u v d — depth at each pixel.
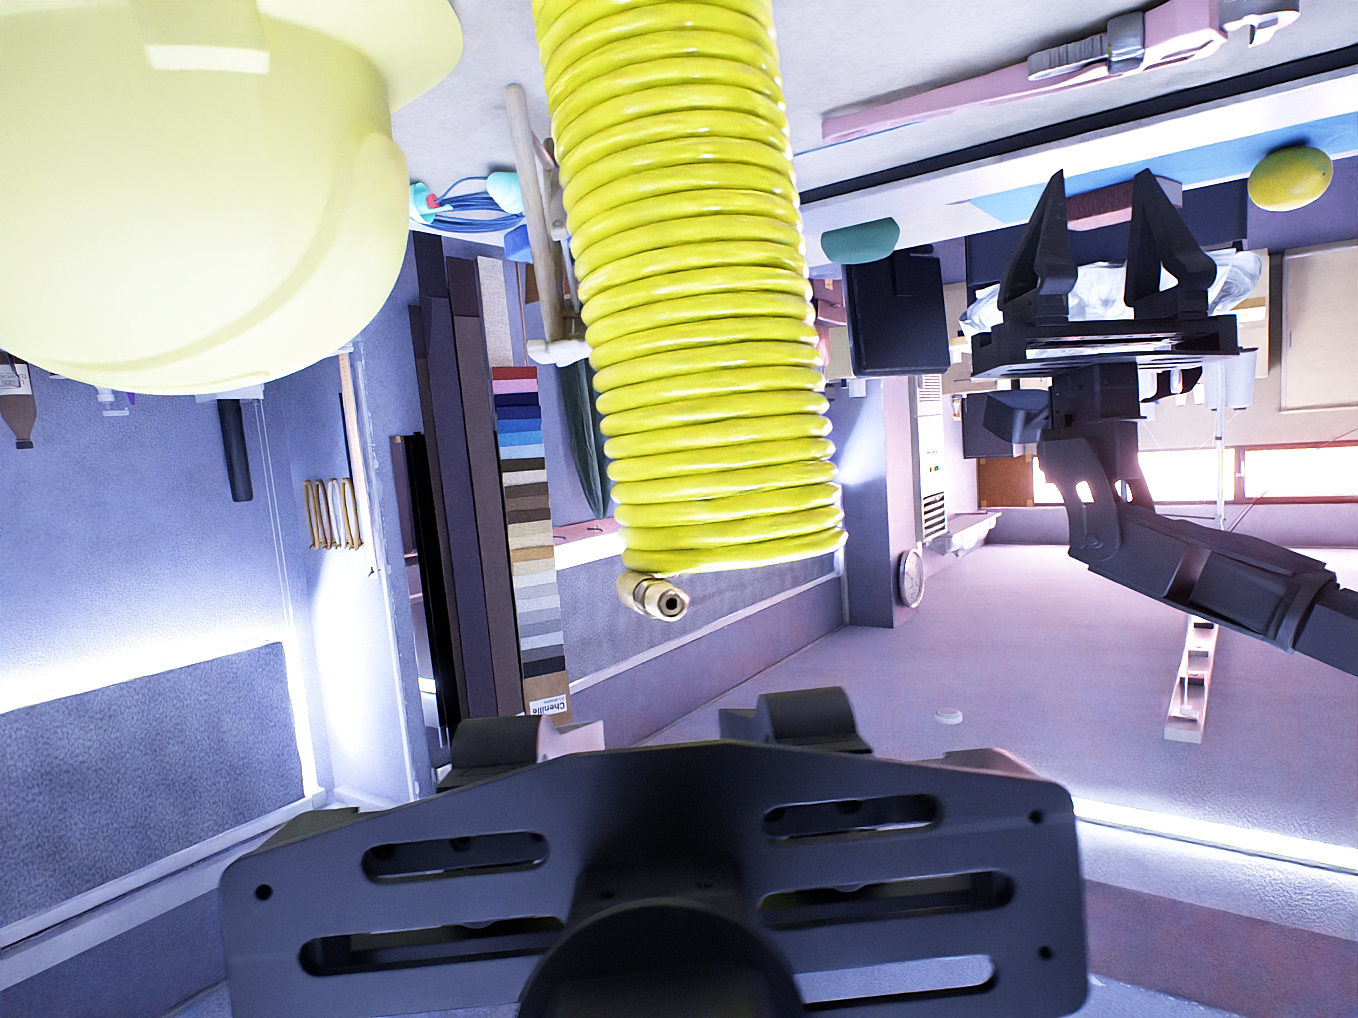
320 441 2.122
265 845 0.144
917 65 0.493
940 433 5.504
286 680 2.167
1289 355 6.120
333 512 2.081
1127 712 3.301
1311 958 1.336
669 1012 0.096
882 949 0.141
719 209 0.298
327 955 0.142
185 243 0.331
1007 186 0.701
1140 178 0.473
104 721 1.821
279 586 2.203
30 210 0.310
